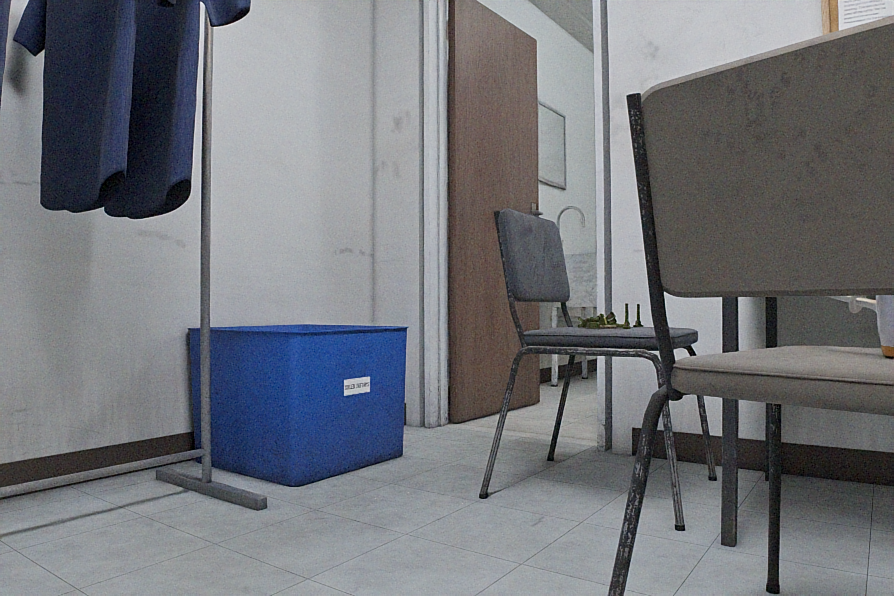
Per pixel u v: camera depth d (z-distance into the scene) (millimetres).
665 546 1375
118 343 1967
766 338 1875
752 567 1249
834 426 1867
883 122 584
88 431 1885
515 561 1307
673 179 768
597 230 2316
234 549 1367
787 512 1579
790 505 1634
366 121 2920
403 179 2847
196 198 2199
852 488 1767
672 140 759
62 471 1815
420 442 2471
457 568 1274
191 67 1468
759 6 1992
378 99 2938
